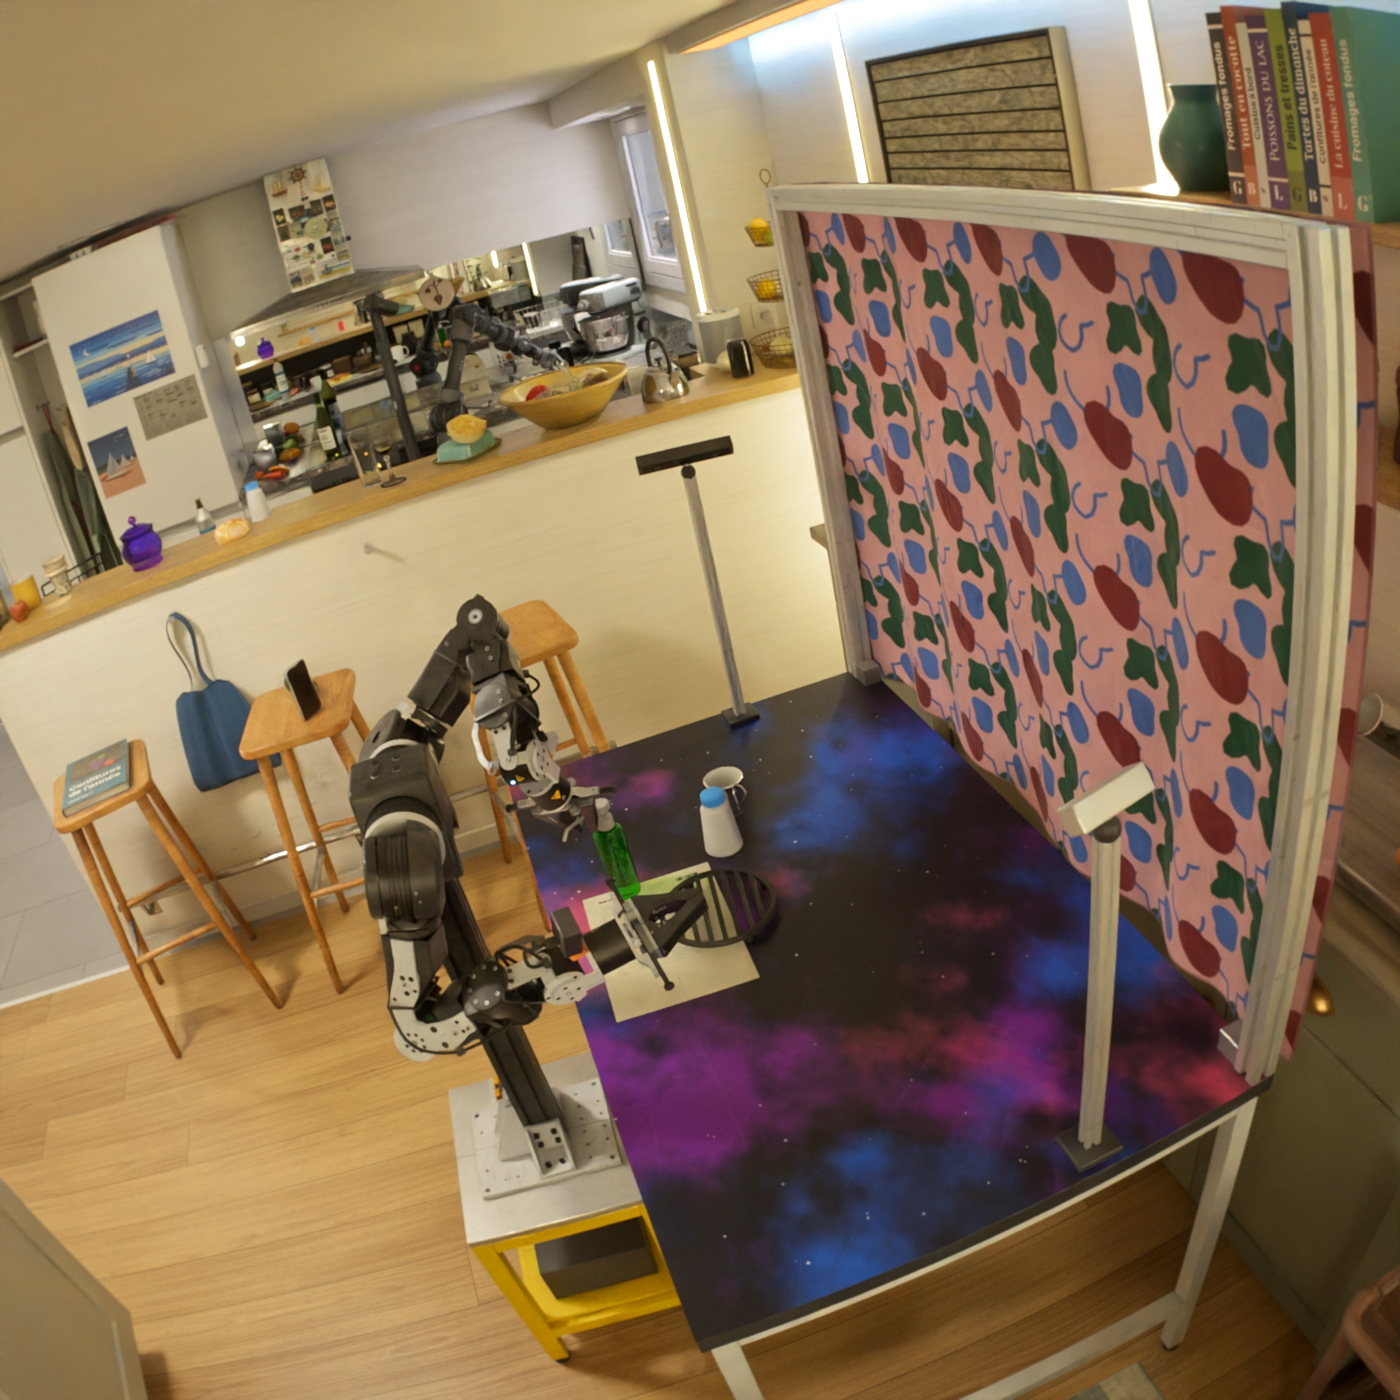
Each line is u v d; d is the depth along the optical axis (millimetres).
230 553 2770
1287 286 814
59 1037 2865
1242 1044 1163
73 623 2709
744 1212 1183
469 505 2962
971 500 1595
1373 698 1463
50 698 2767
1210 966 1310
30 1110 2582
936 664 1964
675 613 3297
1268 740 1067
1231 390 953
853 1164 1215
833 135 2749
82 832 2473
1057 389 1245
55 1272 1603
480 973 1294
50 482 4341
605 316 5110
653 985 1557
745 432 3123
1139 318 1060
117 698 2841
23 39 837
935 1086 1294
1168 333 1008
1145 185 1520
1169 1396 1484
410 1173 2288
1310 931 1081
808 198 1632
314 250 4413
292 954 3079
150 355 4094
